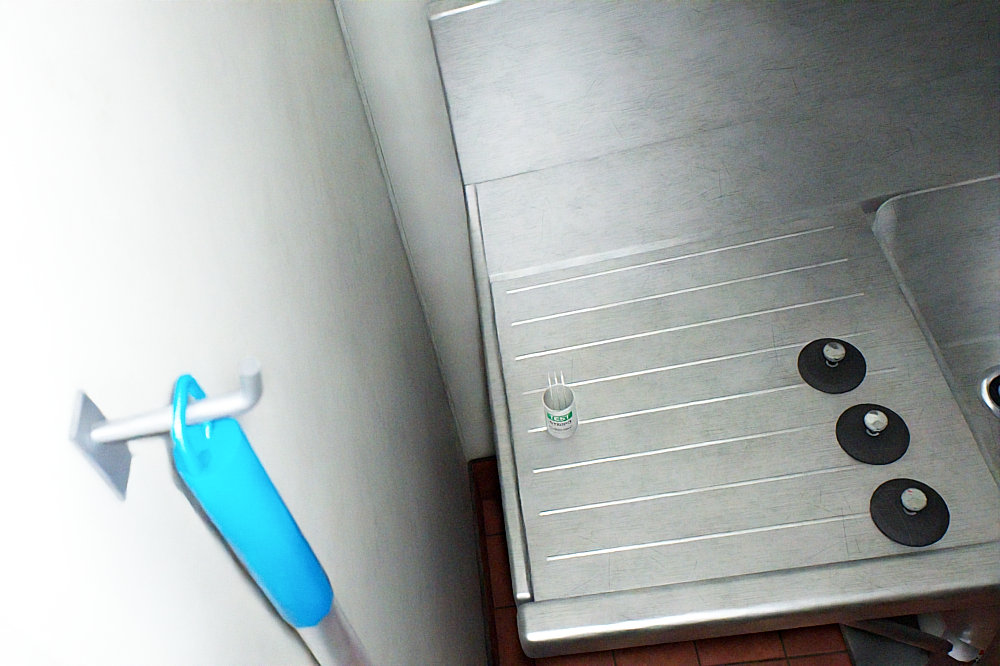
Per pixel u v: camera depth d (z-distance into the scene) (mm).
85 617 334
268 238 667
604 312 1145
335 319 852
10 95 342
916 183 1111
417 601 1042
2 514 294
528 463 1054
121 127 438
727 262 1137
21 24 359
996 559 846
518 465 1056
